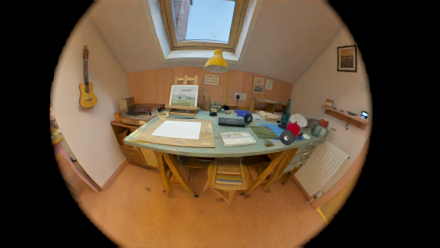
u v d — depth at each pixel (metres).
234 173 0.507
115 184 0.480
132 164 0.838
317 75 0.524
